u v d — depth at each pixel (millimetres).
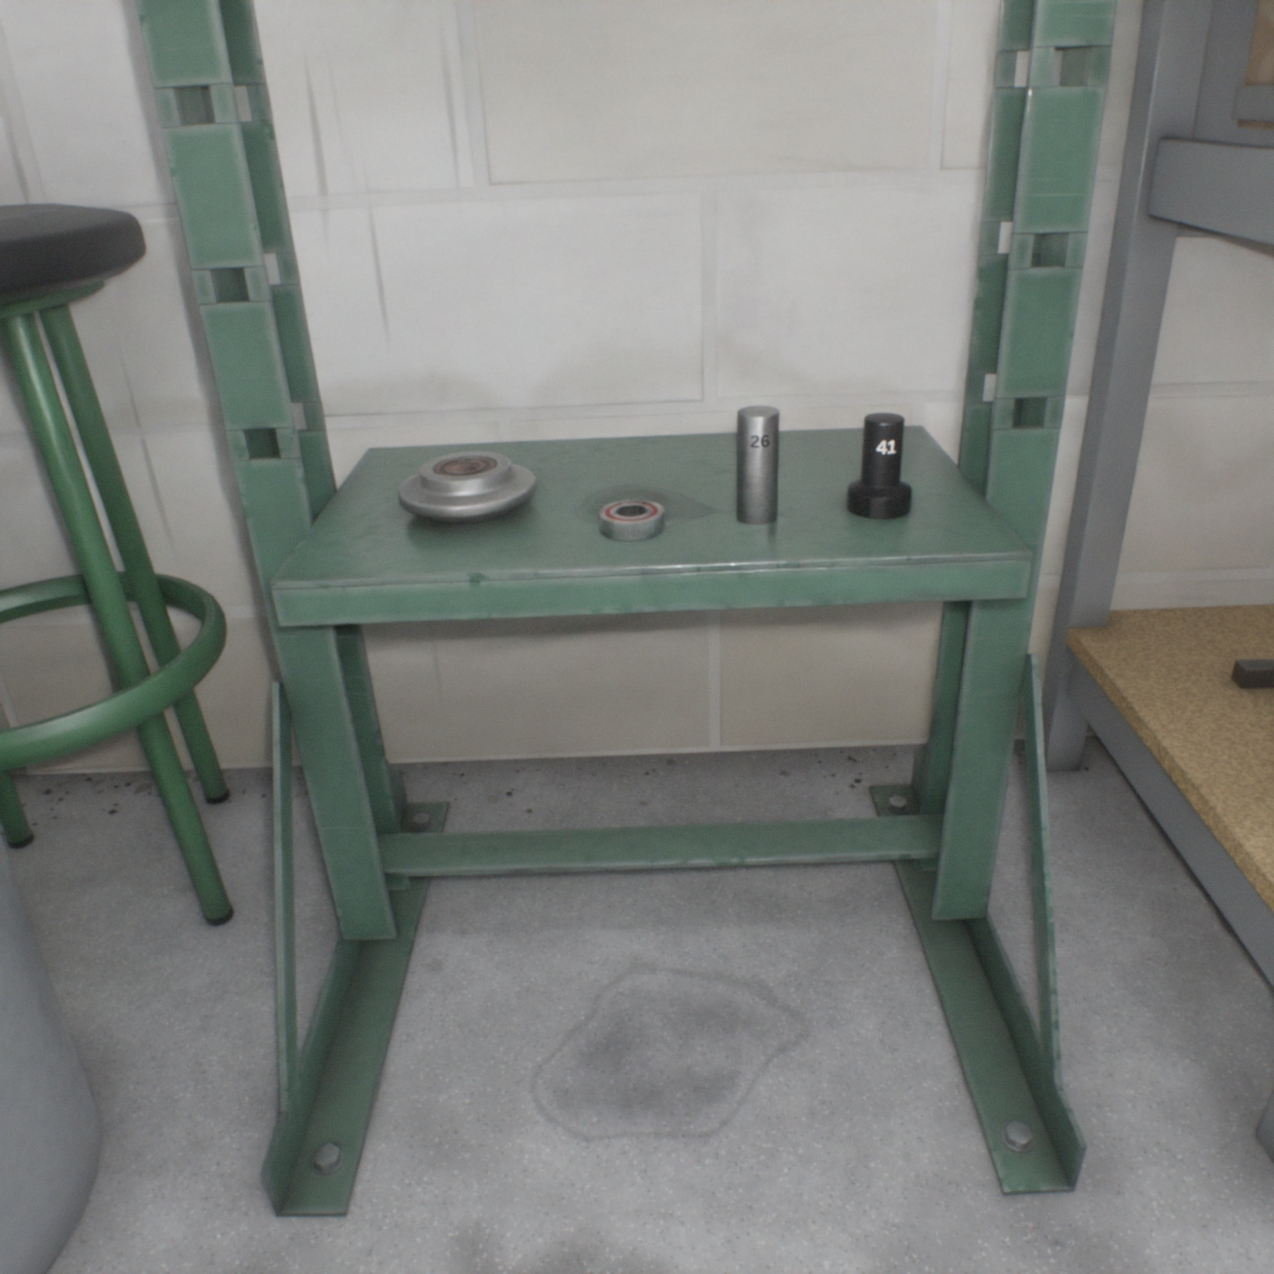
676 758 1173
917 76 863
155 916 971
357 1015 850
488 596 611
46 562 1065
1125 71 859
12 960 626
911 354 973
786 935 920
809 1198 697
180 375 977
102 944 940
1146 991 842
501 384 983
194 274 615
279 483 678
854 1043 812
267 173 646
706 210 914
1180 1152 711
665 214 914
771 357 974
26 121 872
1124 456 952
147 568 988
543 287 942
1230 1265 638
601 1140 744
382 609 614
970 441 731
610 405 996
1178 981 850
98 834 1087
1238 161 713
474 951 918
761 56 856
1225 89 817
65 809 1129
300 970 904
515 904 970
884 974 874
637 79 863
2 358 967
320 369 975
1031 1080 758
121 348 964
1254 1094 749
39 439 752
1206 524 1053
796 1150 730
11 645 1111
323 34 845
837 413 999
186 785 902
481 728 1163
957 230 921
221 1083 799
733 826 877
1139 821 1037
